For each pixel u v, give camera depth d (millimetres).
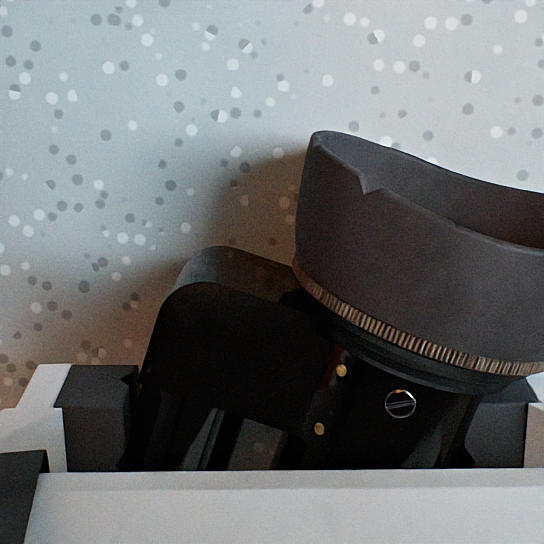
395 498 98
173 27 150
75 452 140
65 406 138
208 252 145
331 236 125
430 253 118
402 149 152
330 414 132
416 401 130
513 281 118
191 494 99
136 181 157
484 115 150
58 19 151
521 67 148
